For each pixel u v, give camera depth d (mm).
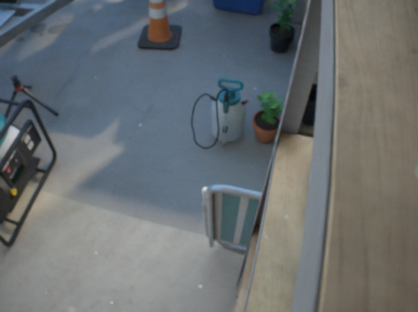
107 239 1554
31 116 1969
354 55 199
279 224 597
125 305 1383
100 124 1945
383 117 171
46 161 1788
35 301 1359
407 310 115
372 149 159
